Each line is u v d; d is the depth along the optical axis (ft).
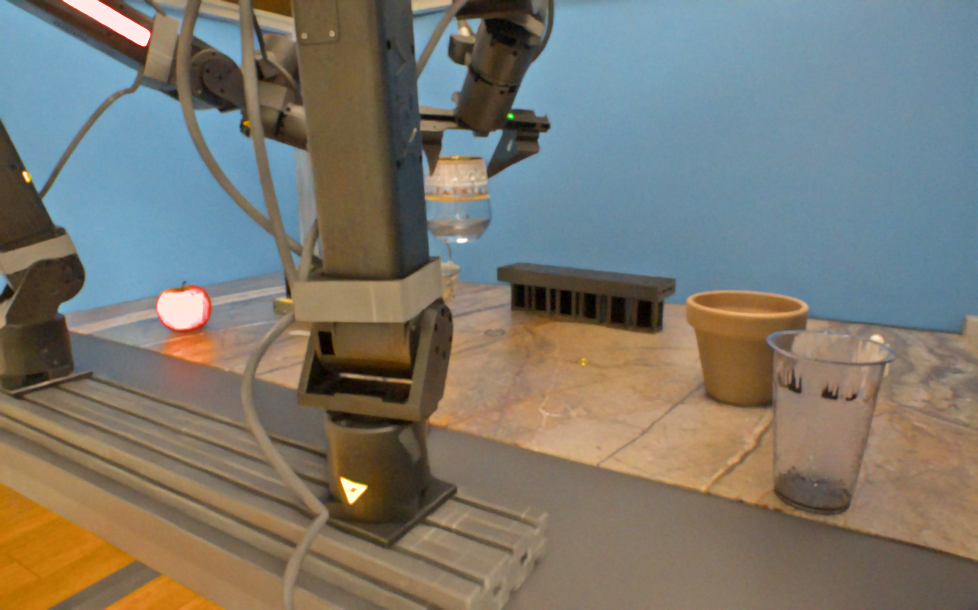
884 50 2.686
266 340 1.137
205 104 2.169
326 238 1.116
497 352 2.536
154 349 2.633
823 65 2.814
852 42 2.740
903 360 2.354
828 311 3.004
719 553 1.228
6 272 1.829
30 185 1.851
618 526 1.326
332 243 1.116
